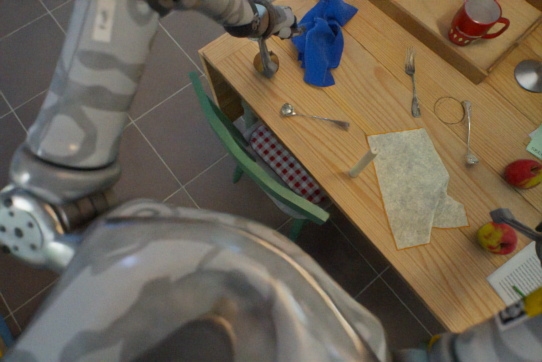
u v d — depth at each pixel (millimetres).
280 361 197
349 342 212
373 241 658
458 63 759
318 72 734
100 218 255
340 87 761
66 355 187
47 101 237
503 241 595
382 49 792
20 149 246
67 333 192
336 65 759
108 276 205
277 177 1008
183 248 214
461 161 709
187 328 176
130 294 202
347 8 806
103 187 272
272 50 789
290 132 727
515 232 607
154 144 1518
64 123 235
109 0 218
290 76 769
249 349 208
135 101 1582
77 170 250
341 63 780
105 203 292
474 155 714
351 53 788
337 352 202
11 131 1532
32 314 1302
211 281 220
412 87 762
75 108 234
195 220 240
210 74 900
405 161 704
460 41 765
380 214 674
